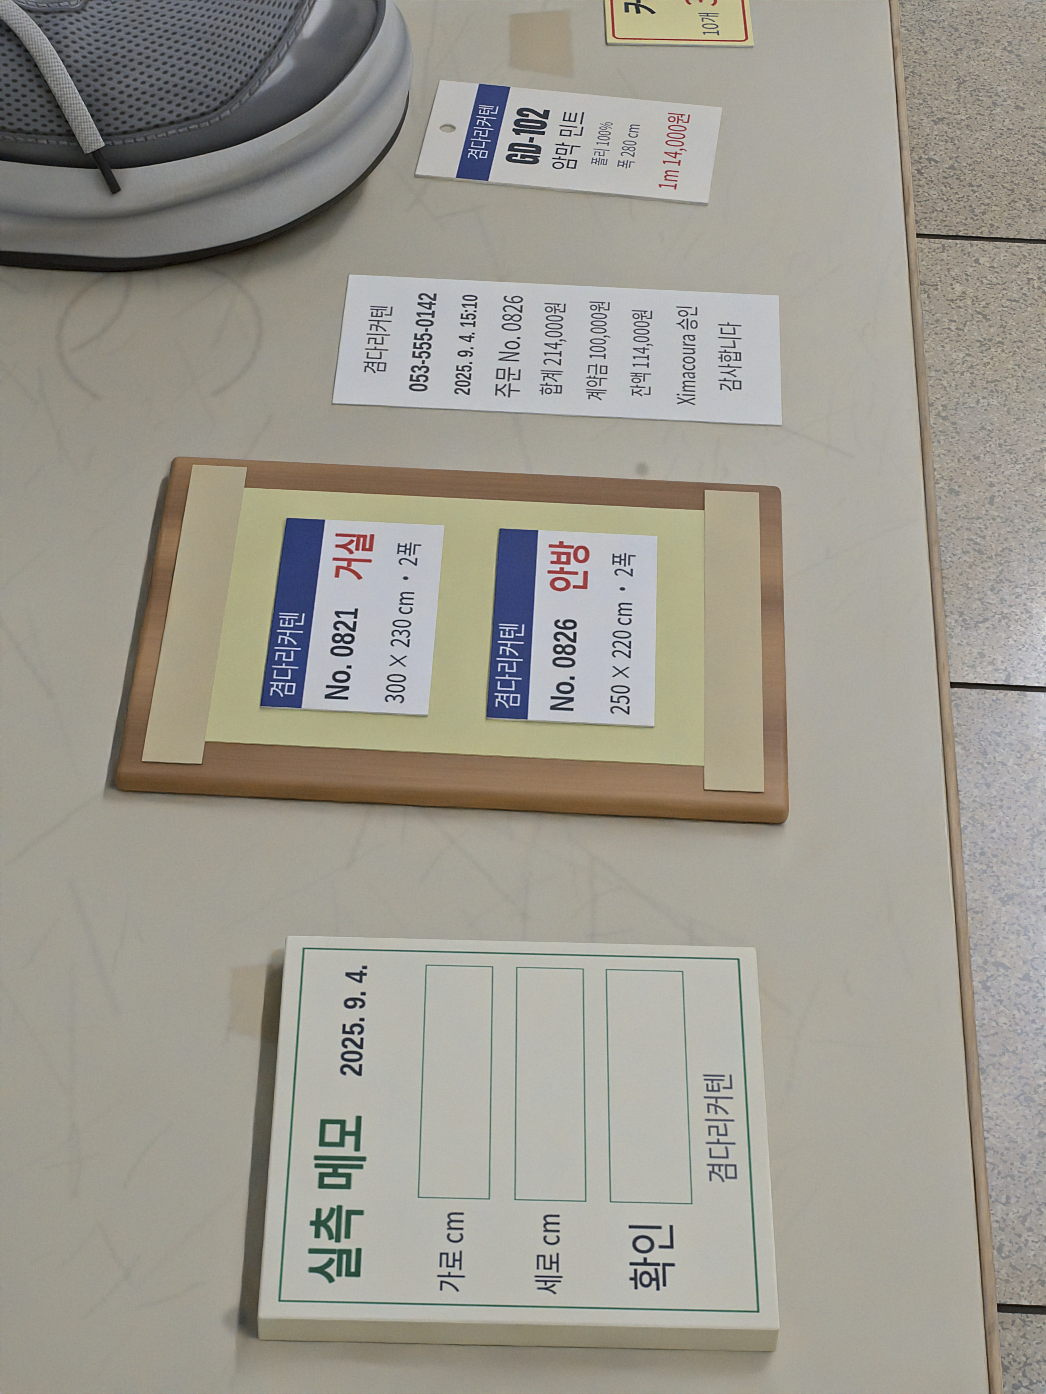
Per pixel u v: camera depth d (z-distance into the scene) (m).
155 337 0.941
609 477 0.904
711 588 0.863
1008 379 2.187
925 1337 0.705
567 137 1.017
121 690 0.838
